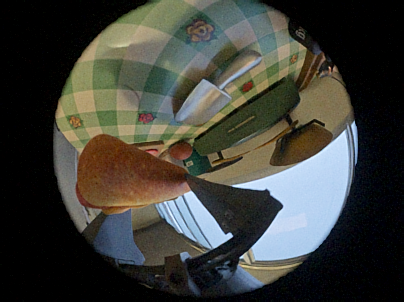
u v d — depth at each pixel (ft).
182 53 0.170
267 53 0.182
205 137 0.892
